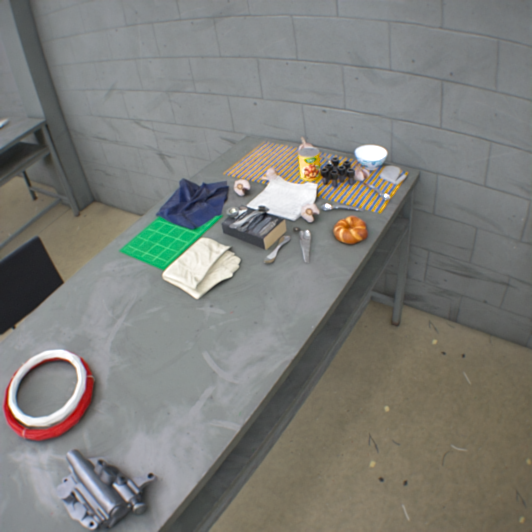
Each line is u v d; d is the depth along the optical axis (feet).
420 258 6.507
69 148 10.128
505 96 4.203
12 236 9.875
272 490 5.308
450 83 4.533
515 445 5.072
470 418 5.563
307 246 4.391
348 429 5.822
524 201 4.865
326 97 5.678
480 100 4.436
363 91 5.301
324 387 6.395
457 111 4.713
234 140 7.167
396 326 7.017
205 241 4.613
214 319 3.895
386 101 5.207
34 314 4.250
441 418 5.668
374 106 5.356
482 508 4.540
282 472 5.486
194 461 2.915
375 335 6.953
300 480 5.363
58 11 7.313
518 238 5.236
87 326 4.028
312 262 4.260
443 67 4.452
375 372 6.444
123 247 4.847
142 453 2.997
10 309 5.393
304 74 5.620
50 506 2.682
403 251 5.986
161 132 8.056
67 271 9.275
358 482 5.210
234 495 4.885
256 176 5.540
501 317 6.200
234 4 5.401
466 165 5.100
